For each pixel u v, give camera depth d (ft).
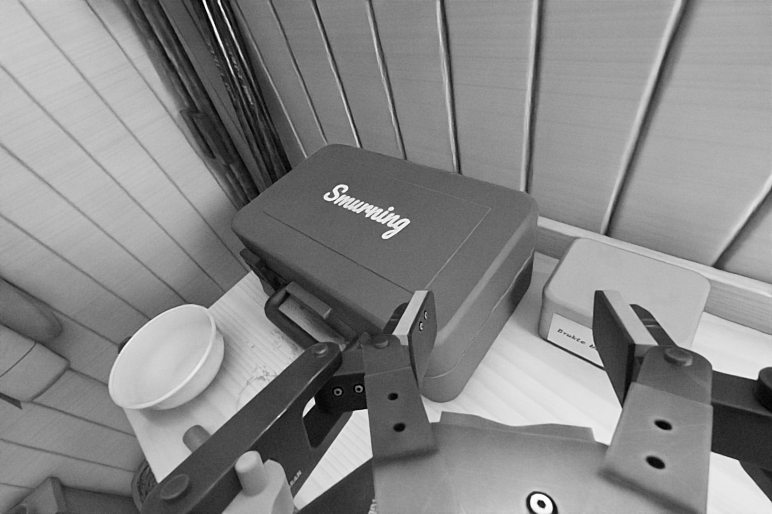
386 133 1.619
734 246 0.977
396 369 0.276
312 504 0.197
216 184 3.072
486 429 0.229
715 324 1.083
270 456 0.255
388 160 1.407
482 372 1.154
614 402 1.004
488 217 1.058
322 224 1.219
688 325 0.851
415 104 1.379
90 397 2.902
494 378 1.131
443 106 1.295
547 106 1.040
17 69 1.973
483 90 1.142
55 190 2.286
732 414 0.236
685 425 0.188
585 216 1.219
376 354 0.326
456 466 0.205
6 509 2.716
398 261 1.017
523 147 1.193
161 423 1.300
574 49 0.893
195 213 3.021
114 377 1.259
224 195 3.165
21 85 2.011
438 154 1.490
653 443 0.180
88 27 2.127
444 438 0.226
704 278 0.924
